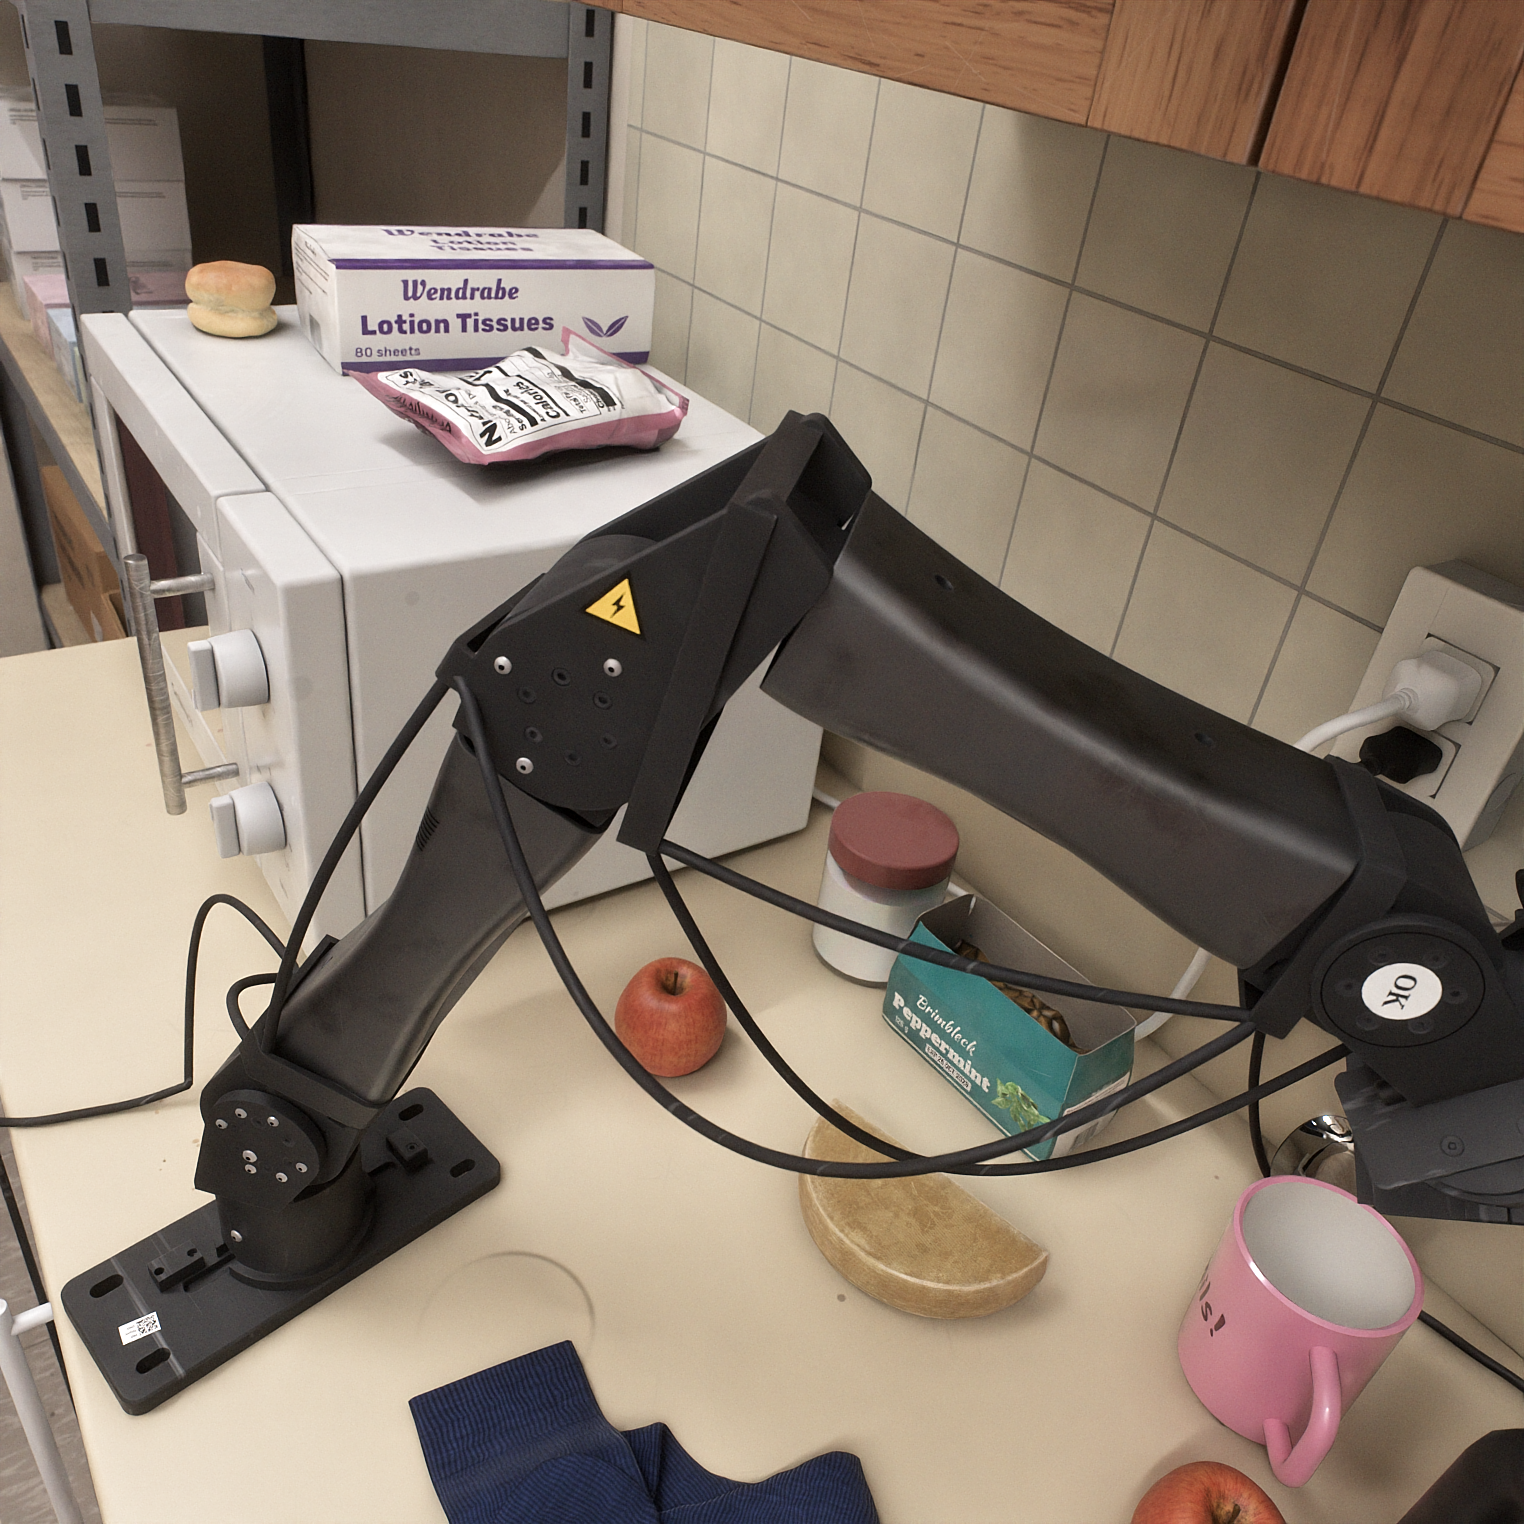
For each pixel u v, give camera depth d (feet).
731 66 3.052
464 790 1.302
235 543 2.108
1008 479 2.613
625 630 1.139
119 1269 1.868
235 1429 1.730
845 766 3.265
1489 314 1.782
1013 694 1.123
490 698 1.212
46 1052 2.227
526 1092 2.284
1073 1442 1.861
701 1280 2.009
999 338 2.545
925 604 1.122
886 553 1.145
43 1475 2.410
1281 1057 2.331
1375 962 1.163
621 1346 1.899
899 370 2.809
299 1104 1.650
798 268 3.018
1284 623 2.162
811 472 1.261
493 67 4.116
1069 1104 2.201
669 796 1.204
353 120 5.226
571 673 1.177
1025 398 2.525
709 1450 1.785
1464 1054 1.193
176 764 2.470
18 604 6.359
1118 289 2.284
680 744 1.173
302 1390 1.786
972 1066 2.351
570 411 2.382
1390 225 1.865
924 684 1.130
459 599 2.123
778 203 3.024
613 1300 1.961
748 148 3.070
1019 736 1.137
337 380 2.719
